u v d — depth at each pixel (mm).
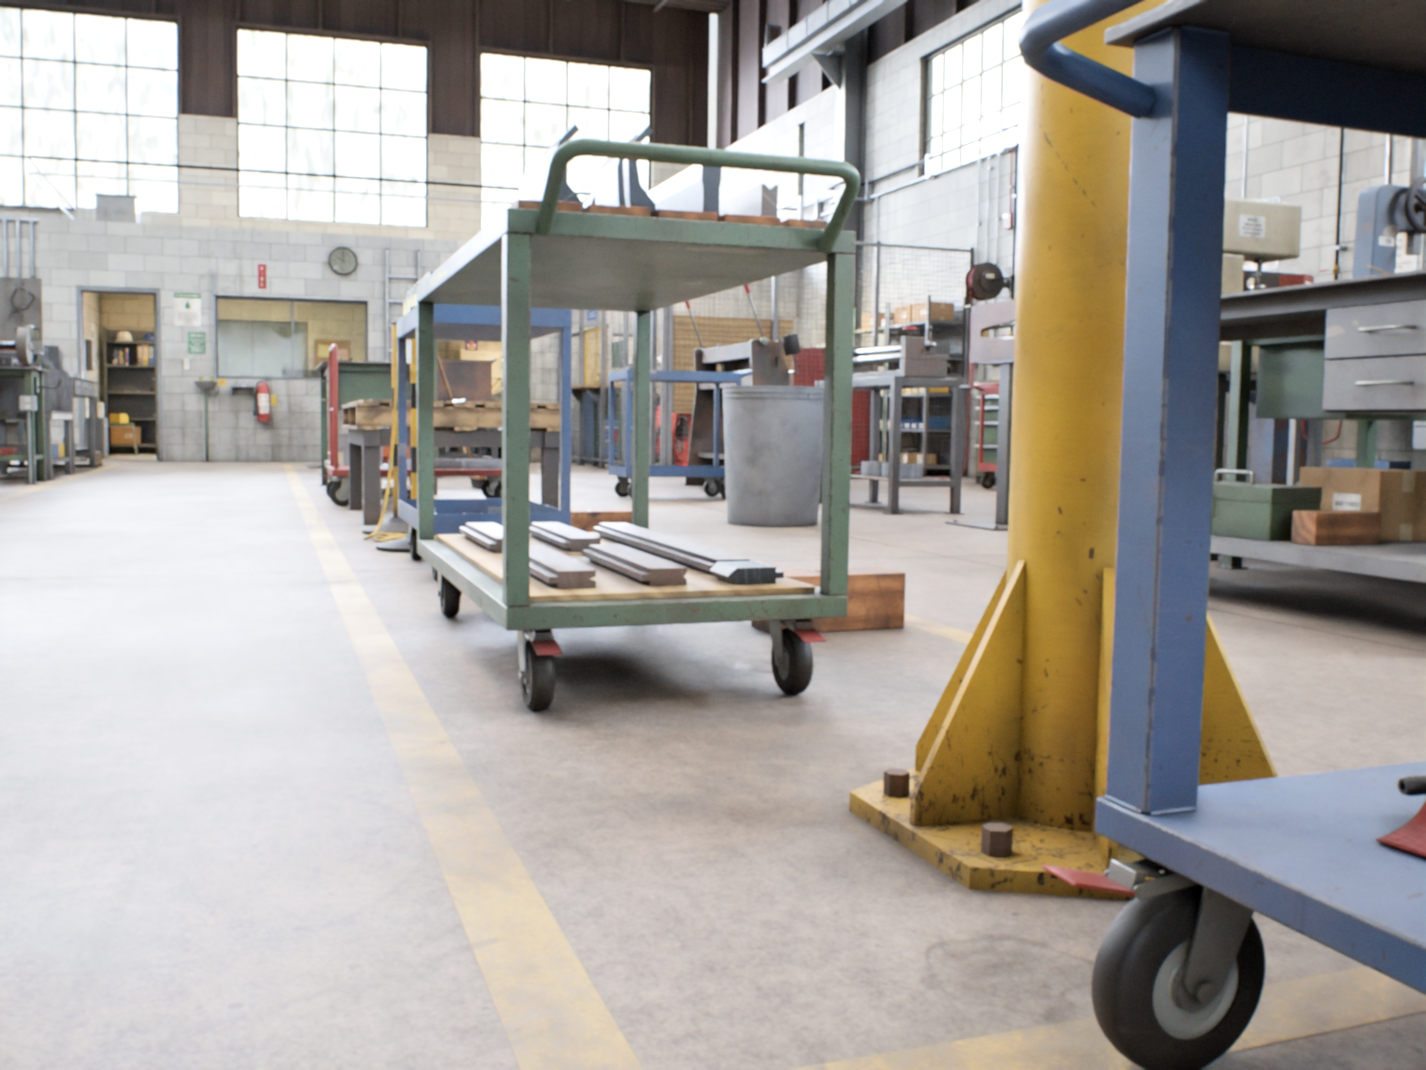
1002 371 6494
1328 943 771
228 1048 992
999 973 1155
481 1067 972
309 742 1956
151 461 15071
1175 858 904
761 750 1950
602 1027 1040
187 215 18331
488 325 3883
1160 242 917
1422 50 938
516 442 2067
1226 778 1471
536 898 1324
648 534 3002
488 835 1526
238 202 18666
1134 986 935
